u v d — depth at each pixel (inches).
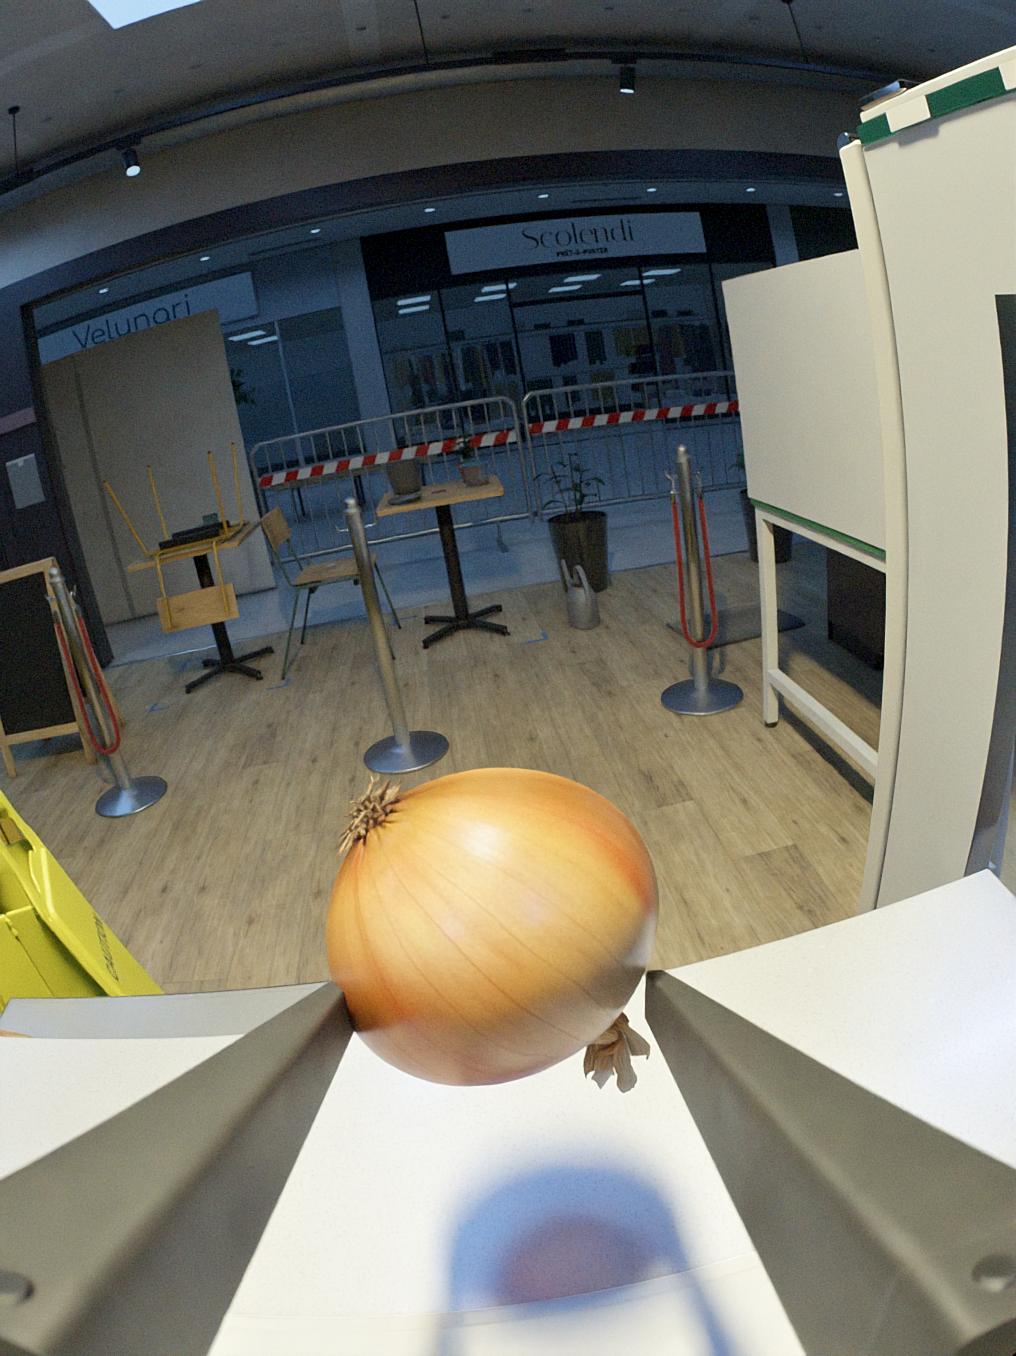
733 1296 6.23
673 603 152.40
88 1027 23.95
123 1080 10.86
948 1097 8.00
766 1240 2.71
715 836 79.59
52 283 141.64
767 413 77.80
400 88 123.22
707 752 96.39
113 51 87.66
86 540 211.10
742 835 78.71
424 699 127.60
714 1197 7.74
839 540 70.11
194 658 171.62
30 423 153.15
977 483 11.56
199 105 118.60
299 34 102.96
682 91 136.18
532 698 121.05
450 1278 7.23
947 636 13.64
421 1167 9.01
